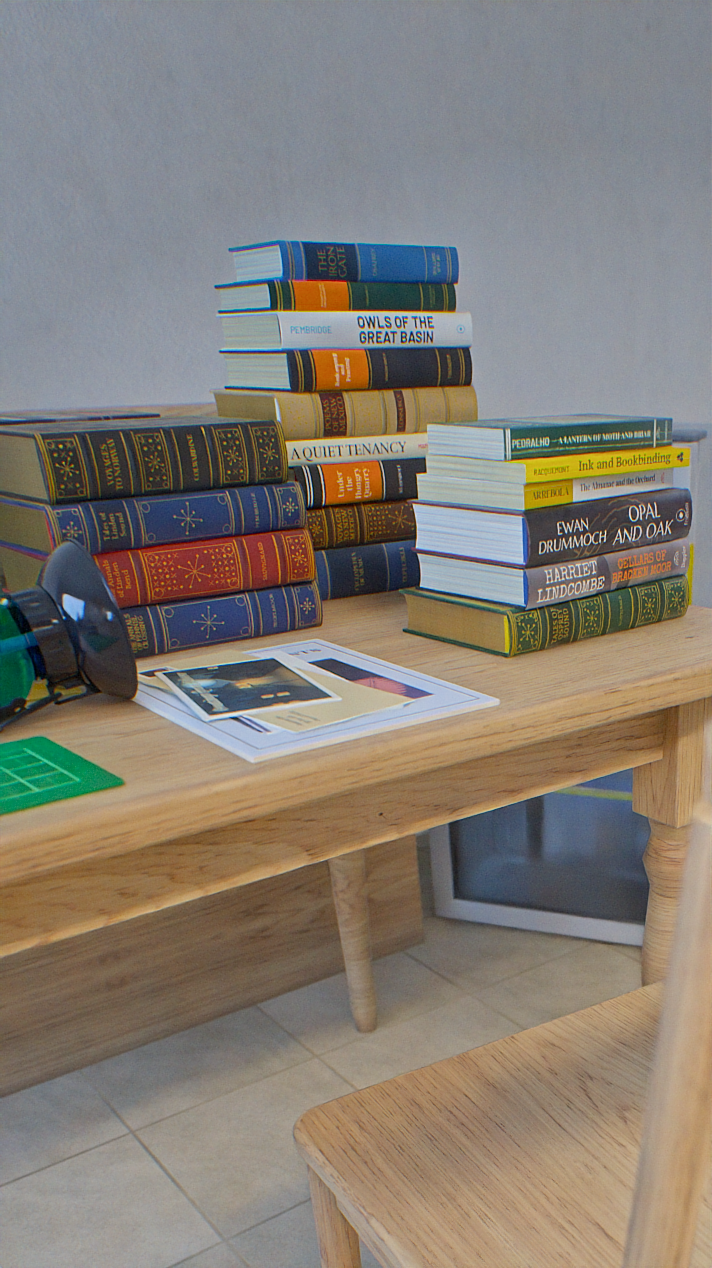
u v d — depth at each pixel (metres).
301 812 0.829
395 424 1.142
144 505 0.910
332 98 1.899
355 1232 0.942
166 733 0.774
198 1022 1.883
